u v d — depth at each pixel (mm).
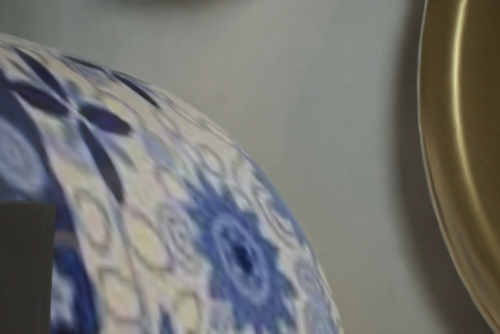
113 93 155
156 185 144
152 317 131
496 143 158
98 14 222
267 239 155
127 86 162
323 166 189
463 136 161
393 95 183
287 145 194
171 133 156
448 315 174
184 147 155
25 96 136
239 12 202
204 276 141
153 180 144
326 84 190
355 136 186
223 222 150
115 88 157
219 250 146
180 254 140
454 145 161
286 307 151
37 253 82
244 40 201
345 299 185
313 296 157
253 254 151
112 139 144
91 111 146
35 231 81
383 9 185
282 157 194
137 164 144
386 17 185
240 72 201
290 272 155
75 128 139
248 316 145
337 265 186
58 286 121
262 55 198
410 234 179
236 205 154
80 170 134
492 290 155
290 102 194
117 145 144
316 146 190
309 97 192
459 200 159
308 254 163
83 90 150
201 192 150
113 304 127
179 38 209
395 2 184
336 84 189
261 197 161
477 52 161
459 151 161
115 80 161
